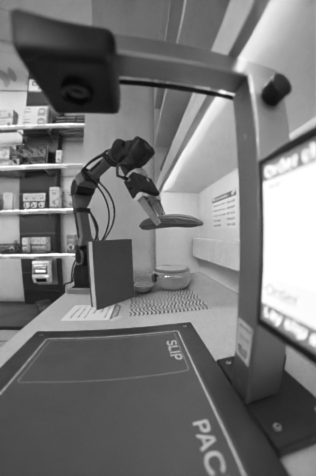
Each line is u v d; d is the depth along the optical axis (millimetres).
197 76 170
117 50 139
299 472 121
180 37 350
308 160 97
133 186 454
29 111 1068
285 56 183
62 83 135
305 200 102
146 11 919
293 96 248
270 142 166
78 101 158
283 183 120
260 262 151
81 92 149
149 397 194
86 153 904
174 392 202
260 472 114
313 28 155
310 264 100
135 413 171
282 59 187
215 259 687
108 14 878
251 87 161
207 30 332
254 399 177
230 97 200
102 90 150
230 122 340
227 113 311
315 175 93
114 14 885
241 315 198
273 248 133
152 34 933
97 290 489
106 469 118
